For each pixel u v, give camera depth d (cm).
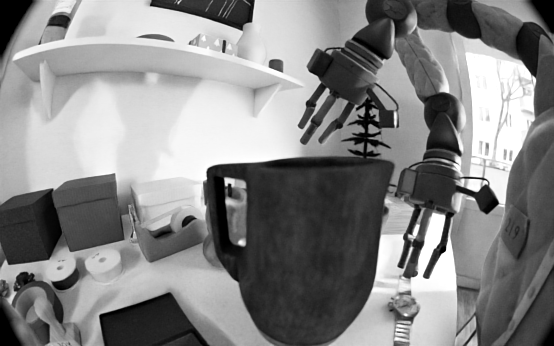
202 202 56.7
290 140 93.0
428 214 19.3
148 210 33.7
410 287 20.9
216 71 48.7
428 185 20.0
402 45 26.3
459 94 79.8
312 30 91.2
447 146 19.4
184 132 53.8
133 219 28.3
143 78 39.5
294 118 92.5
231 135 67.5
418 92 24.8
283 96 83.9
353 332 15.4
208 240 28.5
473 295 72.6
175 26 40.7
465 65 68.7
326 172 9.8
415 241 19.7
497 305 6.6
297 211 10.4
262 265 12.2
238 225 27.3
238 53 51.3
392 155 112.3
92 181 25.7
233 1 50.4
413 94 94.7
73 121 26.4
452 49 72.5
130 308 14.3
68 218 19.2
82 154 30.5
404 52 26.5
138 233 24.0
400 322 15.1
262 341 14.7
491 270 11.7
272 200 11.1
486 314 7.9
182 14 40.5
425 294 18.7
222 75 52.8
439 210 19.7
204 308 18.3
